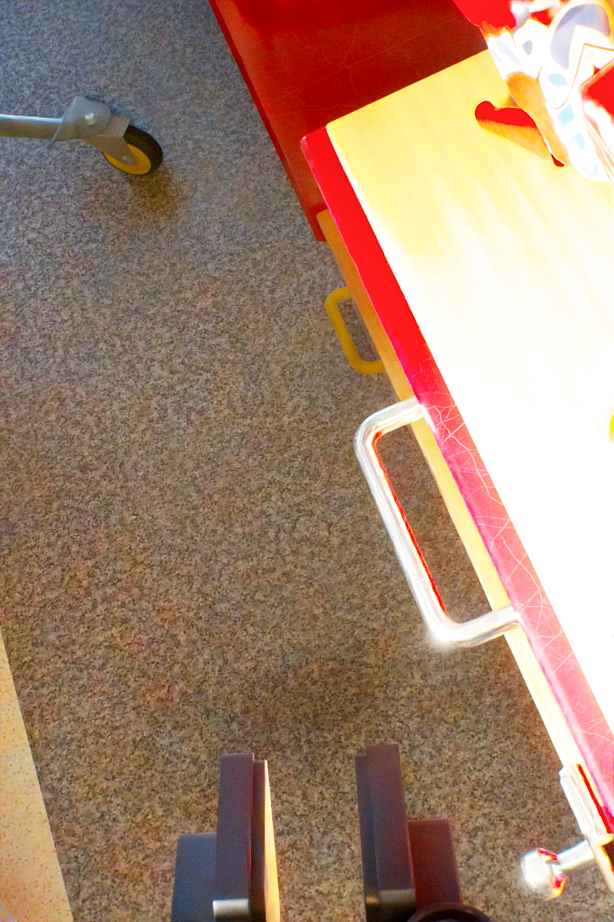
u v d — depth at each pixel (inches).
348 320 72.52
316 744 63.27
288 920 60.25
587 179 32.01
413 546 30.04
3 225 81.27
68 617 69.23
